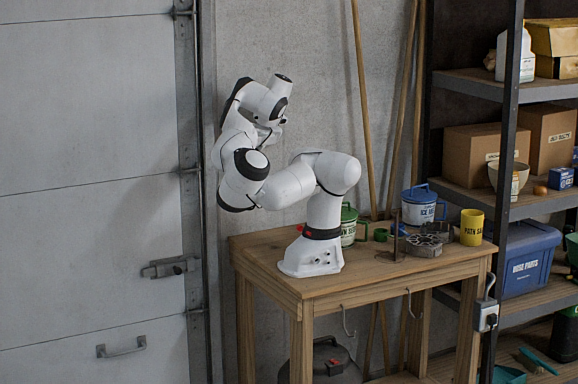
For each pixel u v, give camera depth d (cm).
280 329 306.4
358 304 250.2
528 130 304.9
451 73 296.3
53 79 234.1
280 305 249.4
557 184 297.1
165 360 278.7
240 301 284.7
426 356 314.6
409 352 319.7
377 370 337.1
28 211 240.7
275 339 306.5
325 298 243.1
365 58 293.1
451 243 274.3
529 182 308.1
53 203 244.0
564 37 280.4
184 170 261.2
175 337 278.3
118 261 260.1
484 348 292.5
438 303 344.8
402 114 301.1
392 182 306.9
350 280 244.1
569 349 333.9
